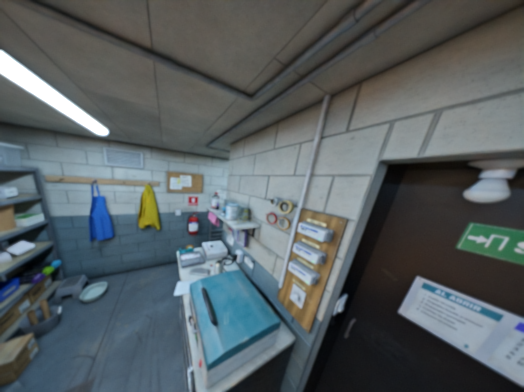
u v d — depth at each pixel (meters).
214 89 0.563
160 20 0.327
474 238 0.441
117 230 1.903
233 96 0.599
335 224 0.522
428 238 0.519
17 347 0.996
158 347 1.211
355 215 0.477
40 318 1.298
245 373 0.555
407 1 0.262
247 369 0.567
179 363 1.119
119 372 1.042
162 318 1.459
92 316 1.423
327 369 0.854
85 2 0.303
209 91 0.578
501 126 0.269
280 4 0.281
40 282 1.519
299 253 0.610
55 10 0.317
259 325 0.591
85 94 0.679
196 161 2.133
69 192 1.587
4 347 0.991
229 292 0.752
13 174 1.371
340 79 0.460
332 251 0.532
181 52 0.407
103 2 0.301
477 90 0.289
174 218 2.215
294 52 0.379
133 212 1.932
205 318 0.611
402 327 0.579
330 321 0.652
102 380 0.995
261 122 0.834
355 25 0.306
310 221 0.612
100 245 1.860
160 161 1.915
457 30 0.300
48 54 0.453
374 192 0.475
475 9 0.265
